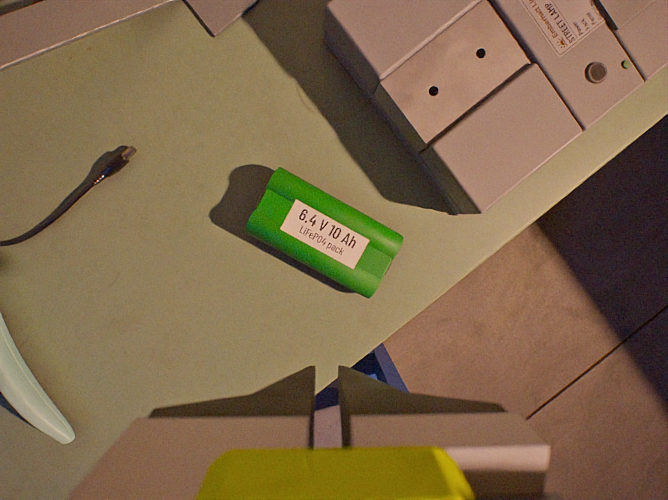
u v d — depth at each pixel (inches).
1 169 10.53
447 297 41.95
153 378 11.30
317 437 32.33
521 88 9.20
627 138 11.27
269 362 11.42
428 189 11.14
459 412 3.28
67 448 11.38
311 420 3.54
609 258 42.40
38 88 10.37
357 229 10.20
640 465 45.11
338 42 9.67
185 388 11.37
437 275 11.40
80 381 11.21
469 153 9.29
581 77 9.24
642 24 9.18
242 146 10.78
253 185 10.90
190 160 10.75
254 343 11.34
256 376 11.44
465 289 41.96
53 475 11.45
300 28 10.54
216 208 10.91
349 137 10.89
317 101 10.76
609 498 45.34
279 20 10.50
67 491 11.52
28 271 10.83
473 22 9.15
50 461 11.40
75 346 11.10
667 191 41.98
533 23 9.06
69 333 11.05
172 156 10.71
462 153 9.28
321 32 10.58
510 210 11.32
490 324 42.48
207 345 11.28
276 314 11.29
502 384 43.24
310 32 10.57
